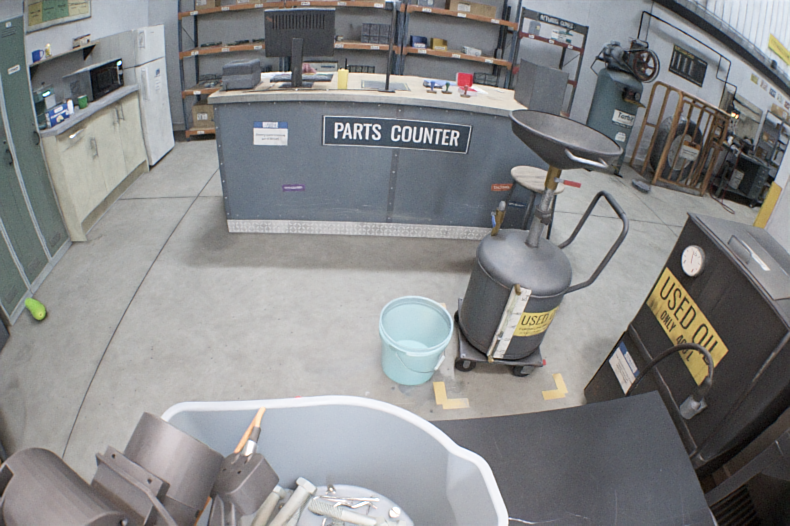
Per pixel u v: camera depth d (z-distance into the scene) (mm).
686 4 3246
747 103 4089
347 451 471
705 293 899
